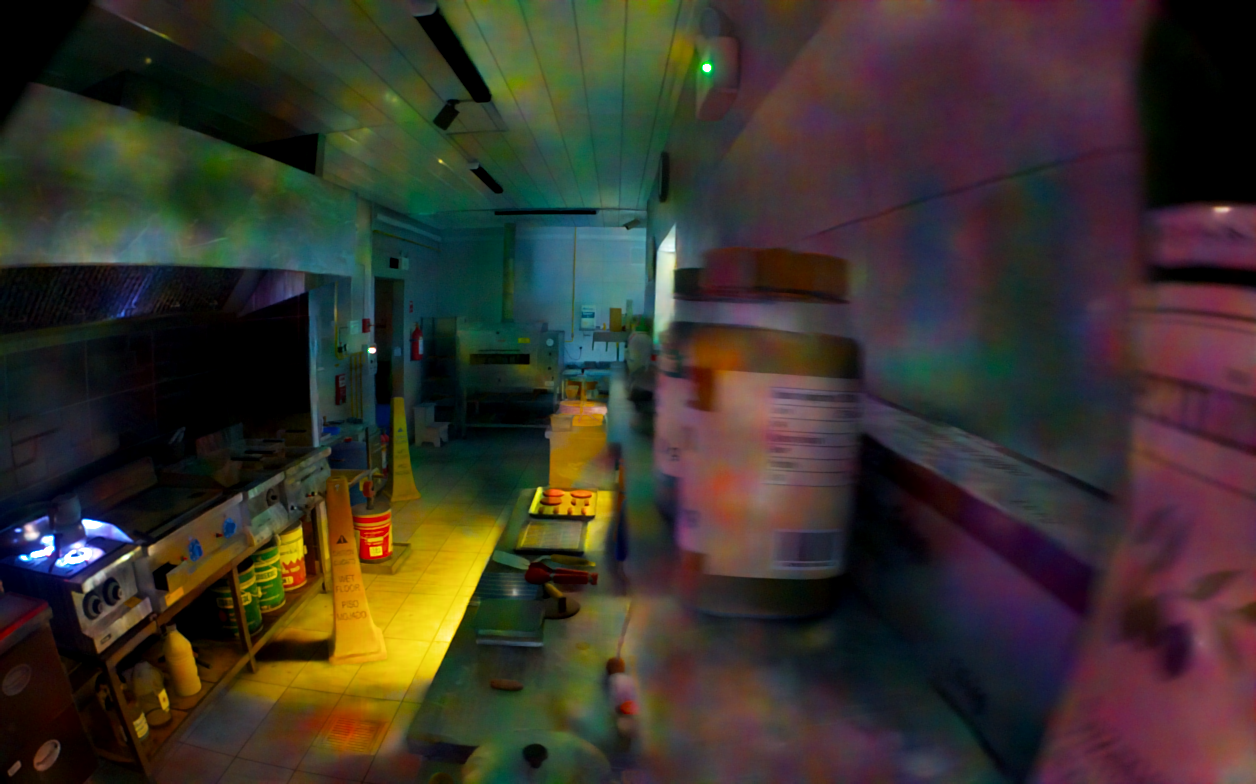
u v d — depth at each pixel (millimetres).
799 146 852
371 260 6303
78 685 2171
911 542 290
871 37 541
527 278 9041
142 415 2833
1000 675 202
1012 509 210
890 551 314
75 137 1120
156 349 2913
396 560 4271
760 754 214
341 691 2785
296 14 1721
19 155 907
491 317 9166
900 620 296
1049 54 270
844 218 692
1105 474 280
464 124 3600
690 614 324
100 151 1259
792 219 916
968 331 433
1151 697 68
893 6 473
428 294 8599
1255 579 52
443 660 1511
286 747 2308
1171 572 67
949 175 435
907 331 544
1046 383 336
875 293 615
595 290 9113
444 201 6452
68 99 1026
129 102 1771
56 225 1153
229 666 2613
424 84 2783
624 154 4520
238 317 3646
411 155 4296
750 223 1223
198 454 3160
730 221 1447
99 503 2236
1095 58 229
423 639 3363
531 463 7386
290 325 3681
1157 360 73
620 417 1350
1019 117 323
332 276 3609
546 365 8369
